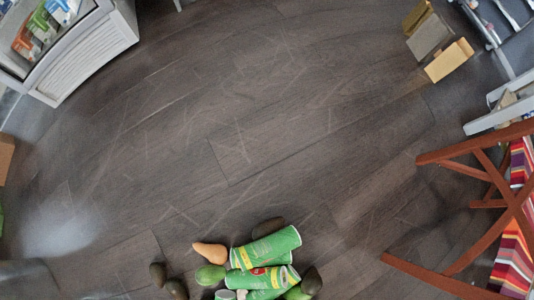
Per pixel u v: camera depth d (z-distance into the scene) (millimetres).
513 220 177
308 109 675
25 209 516
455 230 616
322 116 673
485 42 980
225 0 773
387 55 752
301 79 696
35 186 552
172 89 669
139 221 578
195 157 628
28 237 486
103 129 630
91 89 661
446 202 638
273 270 485
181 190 606
